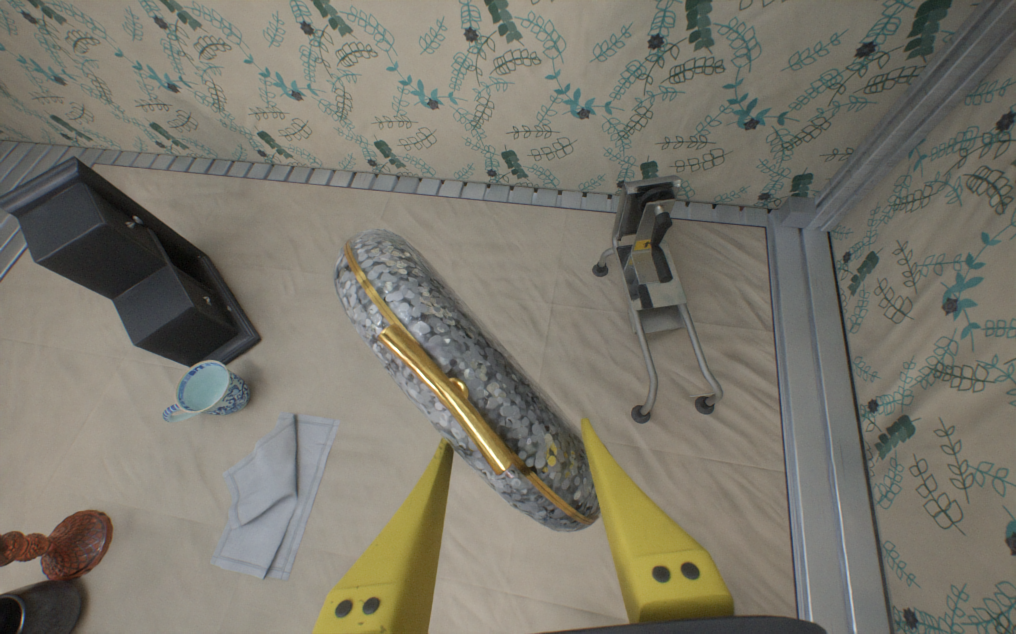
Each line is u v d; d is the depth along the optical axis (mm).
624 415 581
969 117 456
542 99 604
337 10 542
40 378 671
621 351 621
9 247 798
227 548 539
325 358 650
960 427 418
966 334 425
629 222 576
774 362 598
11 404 654
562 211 740
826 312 626
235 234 771
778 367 595
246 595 519
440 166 764
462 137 694
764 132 588
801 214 664
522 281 685
